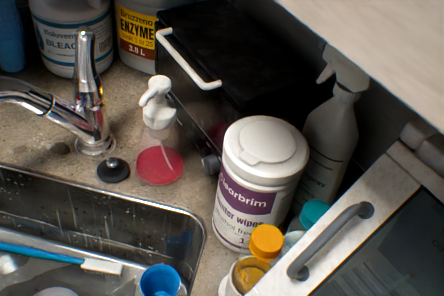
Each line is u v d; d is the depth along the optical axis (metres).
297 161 0.559
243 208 0.597
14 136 0.796
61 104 0.674
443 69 0.179
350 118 0.588
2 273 0.836
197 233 0.738
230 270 0.591
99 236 0.838
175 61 0.745
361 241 0.416
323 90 0.718
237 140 0.574
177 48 0.722
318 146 0.624
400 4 0.185
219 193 0.630
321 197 0.675
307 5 0.232
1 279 0.828
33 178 0.761
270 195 0.569
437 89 0.184
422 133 0.398
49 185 0.764
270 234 0.519
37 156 0.769
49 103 0.652
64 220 0.828
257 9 0.796
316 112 0.616
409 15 0.184
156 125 0.670
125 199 0.741
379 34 0.199
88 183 0.740
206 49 0.687
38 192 0.786
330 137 0.602
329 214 0.439
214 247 0.679
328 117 0.599
